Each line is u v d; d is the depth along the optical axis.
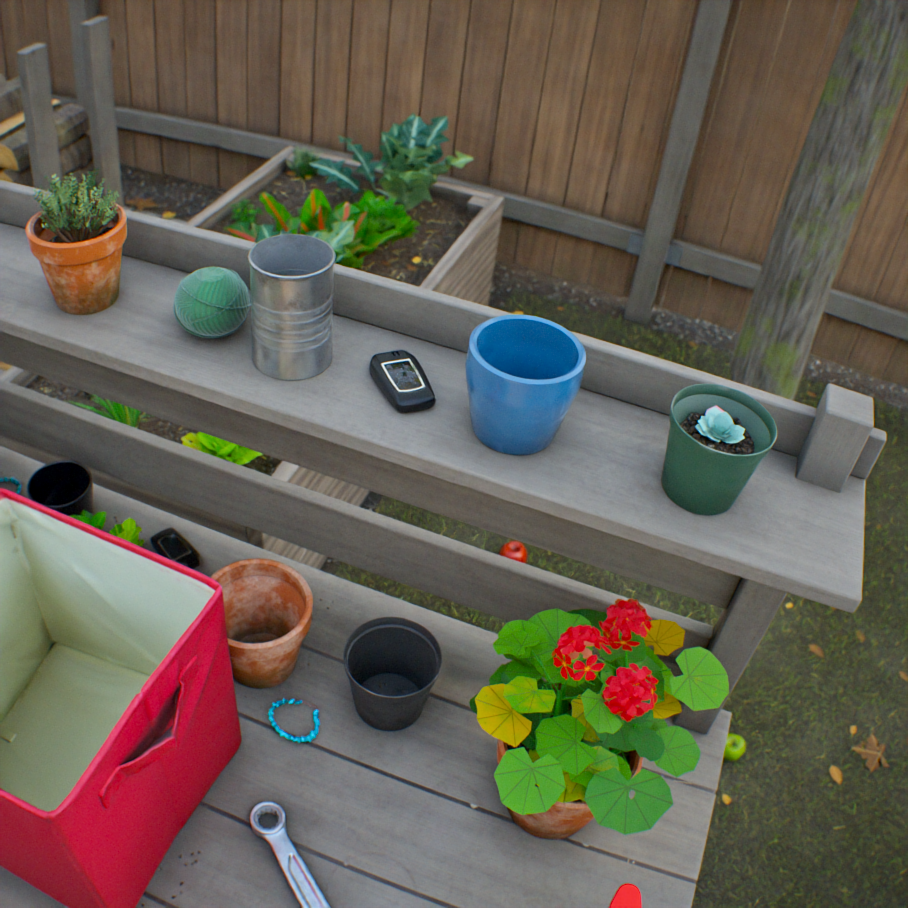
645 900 0.922
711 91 2.788
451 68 3.031
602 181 3.120
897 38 1.630
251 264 0.764
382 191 2.945
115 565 0.870
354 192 2.860
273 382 0.824
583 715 0.871
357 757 1.015
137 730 0.734
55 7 3.339
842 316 3.075
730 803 1.949
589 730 0.866
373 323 0.902
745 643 0.964
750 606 0.928
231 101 3.391
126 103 3.545
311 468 1.055
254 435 1.053
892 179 2.750
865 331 3.120
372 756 1.019
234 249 0.901
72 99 3.587
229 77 3.324
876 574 2.523
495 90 3.035
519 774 0.772
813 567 0.731
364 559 1.127
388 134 2.759
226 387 0.812
